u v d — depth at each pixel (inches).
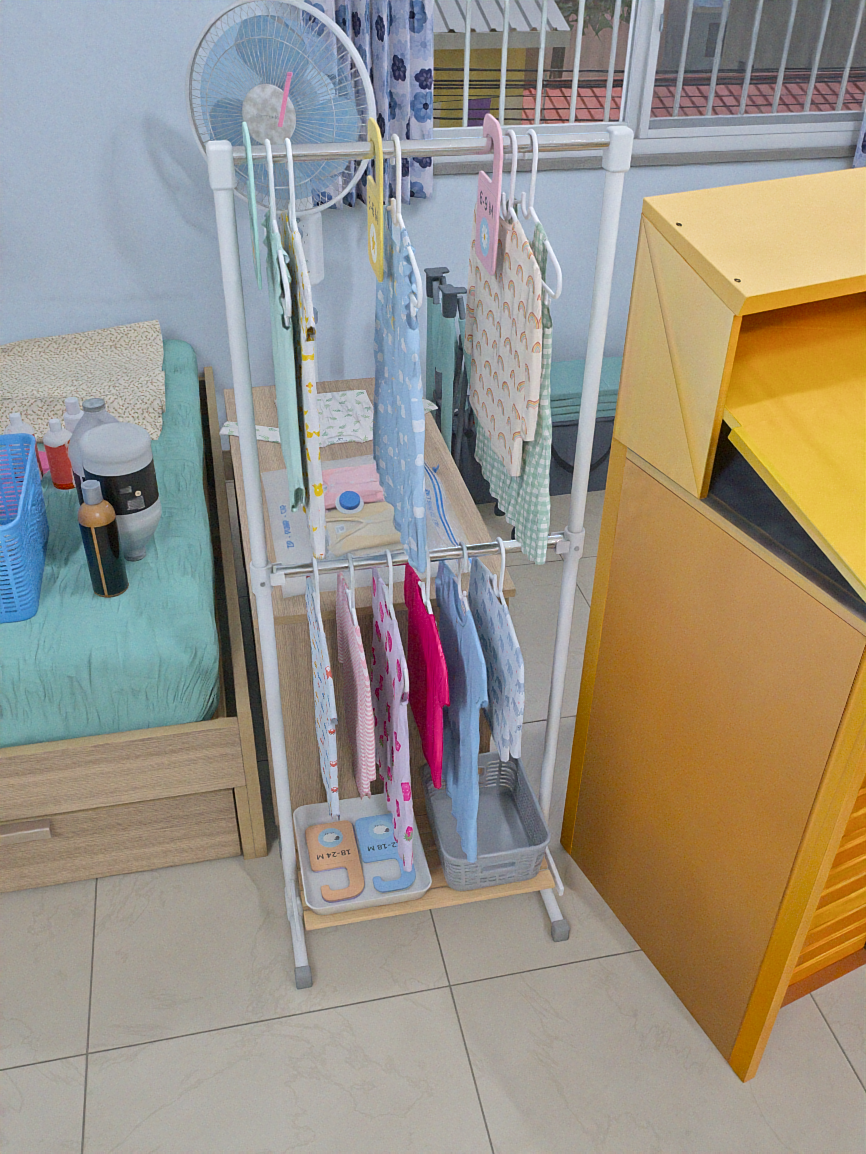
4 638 68.11
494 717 64.97
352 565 57.10
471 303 55.95
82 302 109.33
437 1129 61.97
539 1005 68.67
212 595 74.85
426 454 85.44
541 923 73.90
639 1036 66.97
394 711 60.15
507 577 71.22
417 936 72.90
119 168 102.66
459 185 110.69
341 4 94.81
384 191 104.46
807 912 54.85
